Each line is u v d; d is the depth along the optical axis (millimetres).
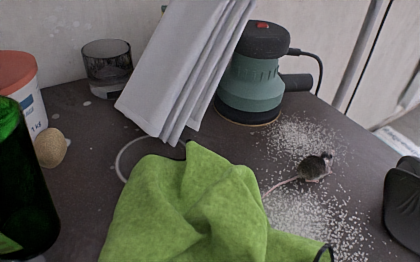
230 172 279
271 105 426
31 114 347
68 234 273
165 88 364
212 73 373
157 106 365
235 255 239
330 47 917
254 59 385
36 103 354
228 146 395
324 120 464
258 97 409
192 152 337
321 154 370
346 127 453
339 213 319
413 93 1575
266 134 423
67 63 488
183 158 370
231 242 238
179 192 315
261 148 397
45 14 418
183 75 360
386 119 1775
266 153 390
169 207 263
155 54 390
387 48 1170
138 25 520
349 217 315
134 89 395
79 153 363
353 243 289
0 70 326
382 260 274
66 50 473
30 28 417
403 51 1294
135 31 524
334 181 358
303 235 293
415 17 1145
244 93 410
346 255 277
